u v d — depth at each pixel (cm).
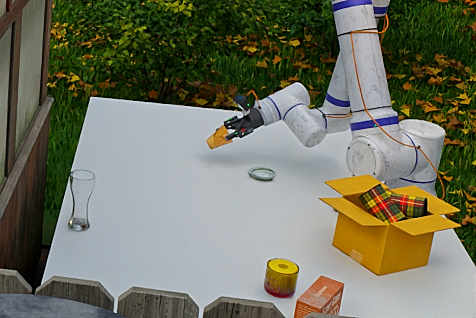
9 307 154.3
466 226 490.4
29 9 344.0
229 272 279.0
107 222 305.3
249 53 765.6
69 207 314.1
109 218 308.1
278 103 354.1
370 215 282.2
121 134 379.8
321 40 806.5
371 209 282.1
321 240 301.8
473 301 270.8
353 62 317.9
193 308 161.5
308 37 824.6
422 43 838.9
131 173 343.6
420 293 273.5
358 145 315.9
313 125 344.3
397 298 270.1
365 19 317.3
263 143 379.4
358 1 317.7
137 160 355.4
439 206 291.0
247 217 314.6
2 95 306.2
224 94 667.4
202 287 269.9
